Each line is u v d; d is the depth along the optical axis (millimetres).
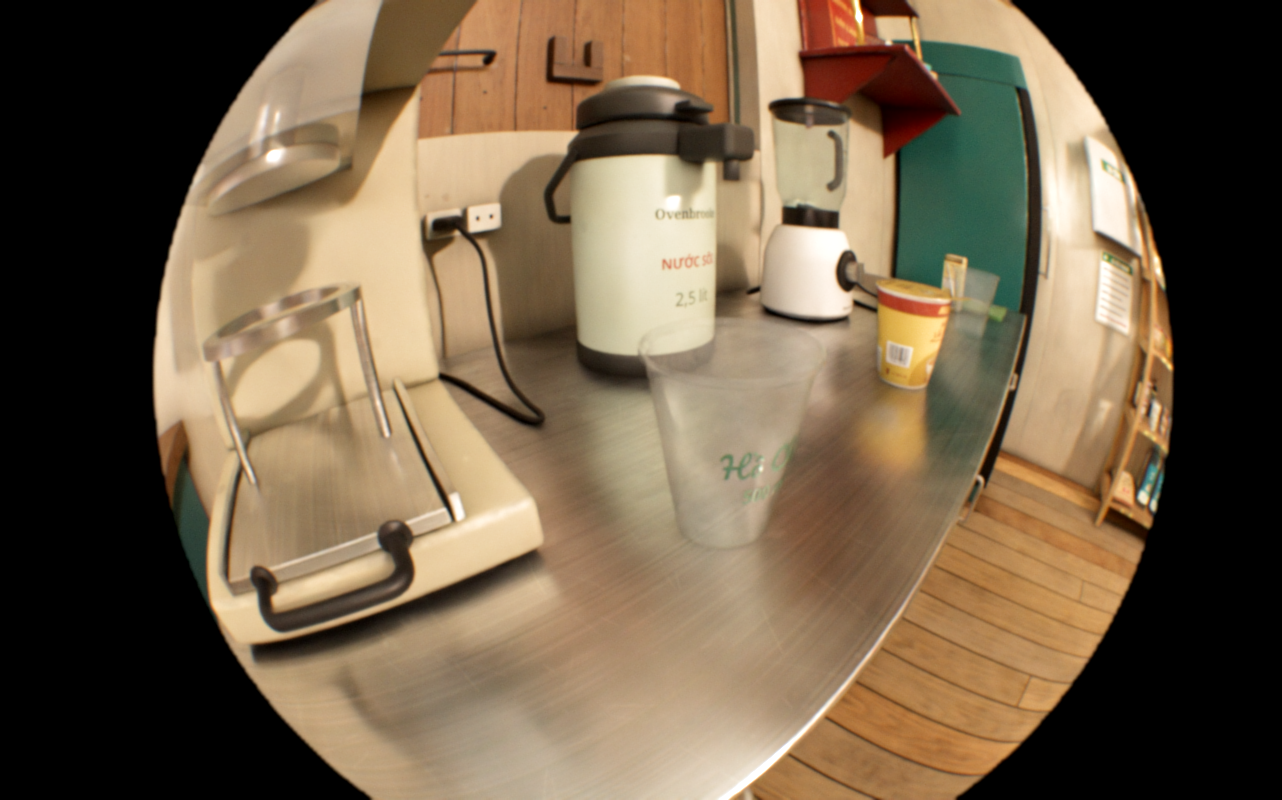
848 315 763
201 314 181
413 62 209
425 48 192
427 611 194
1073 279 1279
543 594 218
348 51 142
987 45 1117
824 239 672
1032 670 634
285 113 130
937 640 920
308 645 141
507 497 227
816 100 574
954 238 1278
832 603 206
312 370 286
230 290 205
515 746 127
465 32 484
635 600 218
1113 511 1079
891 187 1398
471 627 190
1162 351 691
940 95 883
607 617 206
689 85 811
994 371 509
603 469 336
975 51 866
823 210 669
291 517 166
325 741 79
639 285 461
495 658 174
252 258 216
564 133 589
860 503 285
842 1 904
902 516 266
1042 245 1384
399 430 266
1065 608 783
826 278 683
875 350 585
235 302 213
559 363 548
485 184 539
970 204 1181
